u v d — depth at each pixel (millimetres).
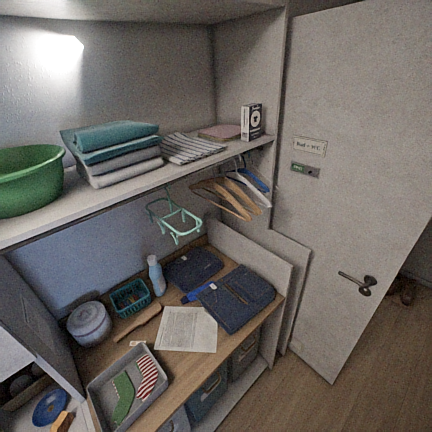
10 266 832
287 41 865
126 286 1200
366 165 836
